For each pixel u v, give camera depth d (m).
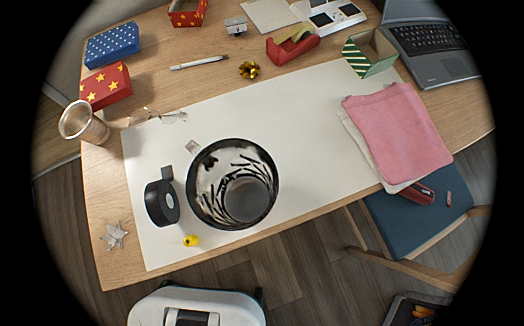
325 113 0.455
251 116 0.454
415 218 0.649
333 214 1.104
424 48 0.496
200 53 0.511
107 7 0.513
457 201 0.661
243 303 0.700
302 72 0.488
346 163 0.420
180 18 0.511
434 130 0.419
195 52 0.512
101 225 0.388
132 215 0.395
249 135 0.441
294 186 0.408
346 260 1.033
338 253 1.045
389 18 0.507
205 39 0.525
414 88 0.476
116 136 0.446
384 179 0.399
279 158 0.425
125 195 0.407
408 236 0.633
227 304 0.668
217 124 0.449
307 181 0.410
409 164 0.400
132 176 0.417
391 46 0.449
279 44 0.487
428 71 0.474
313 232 1.078
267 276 1.018
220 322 0.638
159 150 0.433
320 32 0.504
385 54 0.477
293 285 1.003
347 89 0.473
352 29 0.533
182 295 0.711
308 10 0.524
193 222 0.390
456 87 0.480
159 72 0.496
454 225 0.667
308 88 0.474
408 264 0.576
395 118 0.431
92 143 0.423
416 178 0.399
